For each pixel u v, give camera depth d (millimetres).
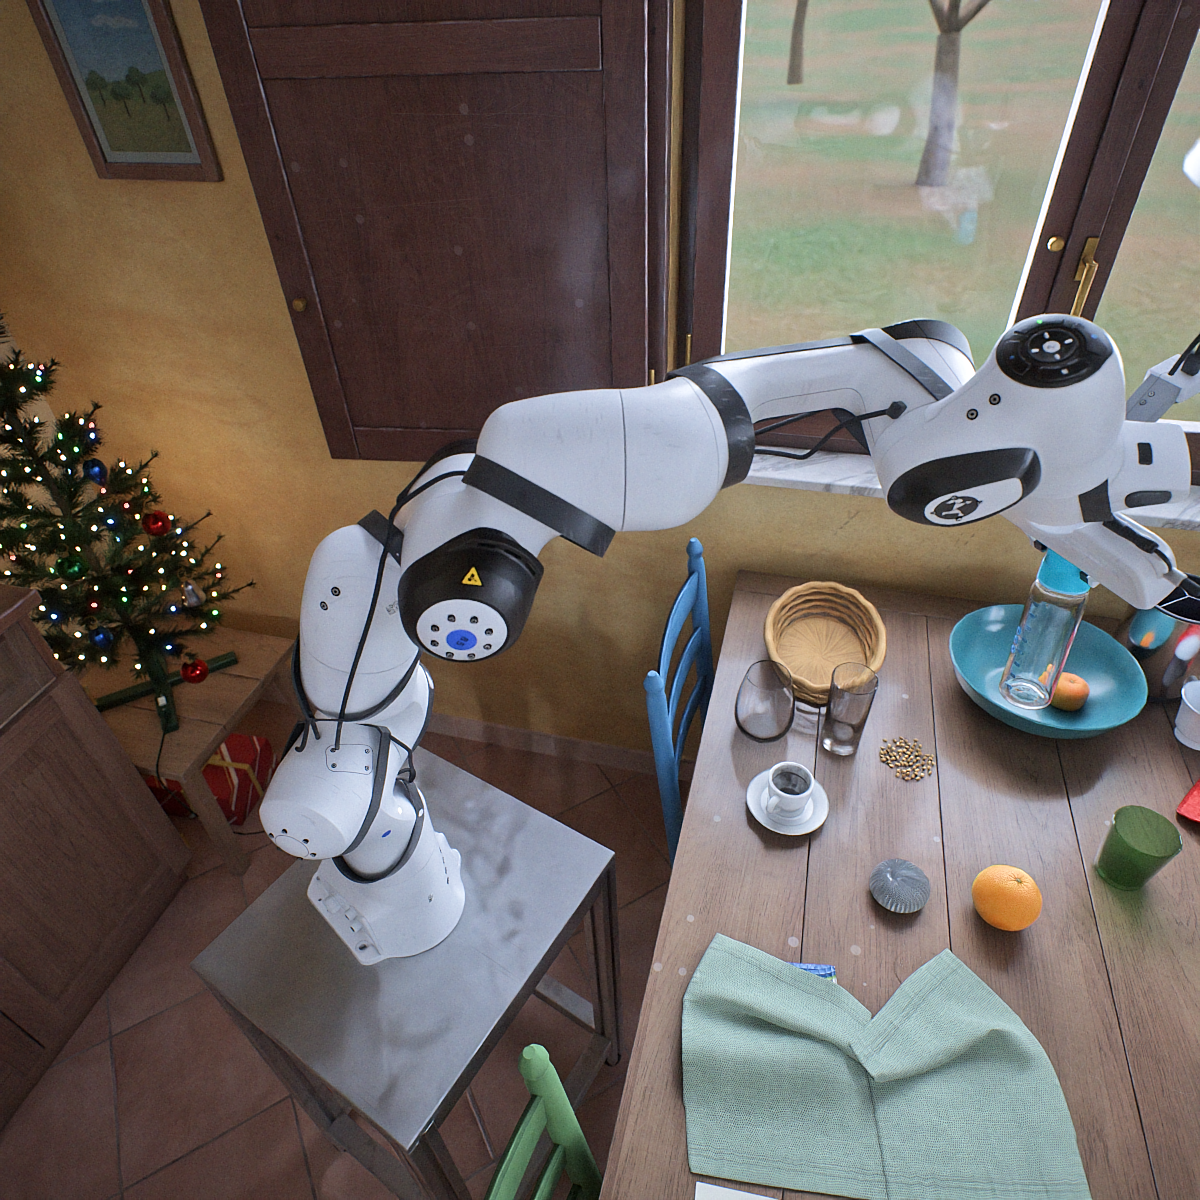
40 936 1468
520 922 1042
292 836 749
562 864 1107
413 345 1333
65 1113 1521
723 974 920
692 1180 779
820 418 1401
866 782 1144
